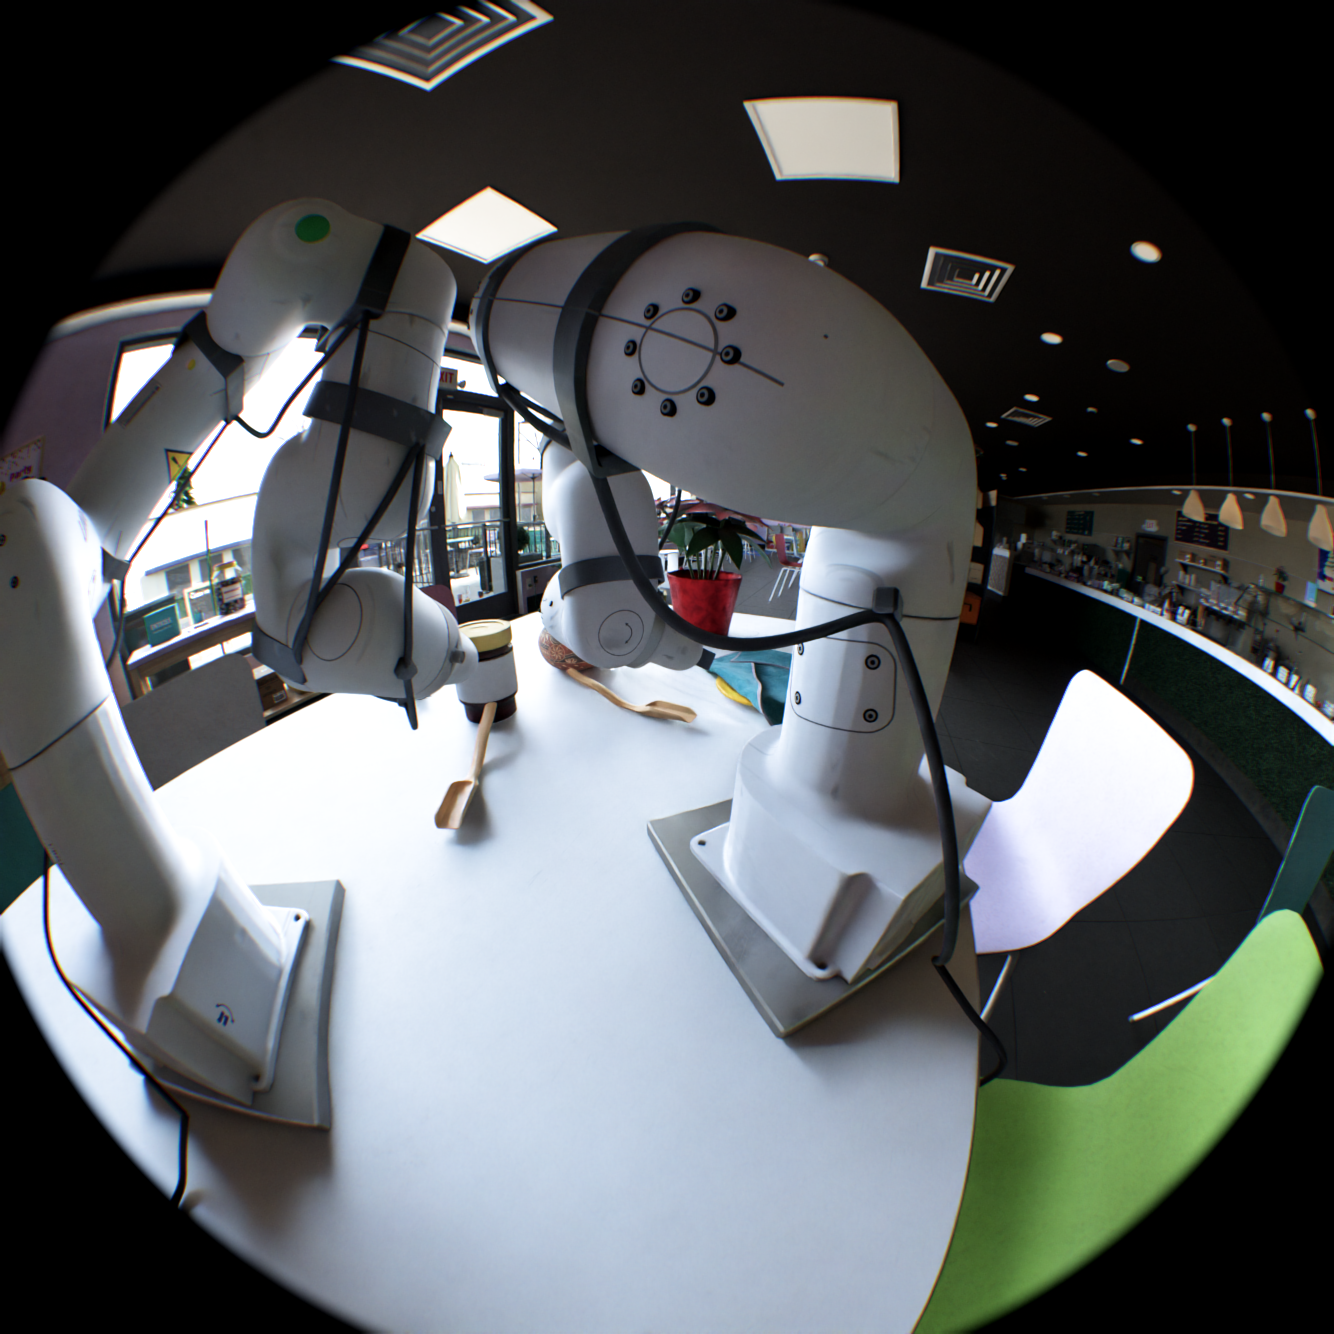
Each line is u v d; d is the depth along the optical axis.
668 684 0.554
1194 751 1.377
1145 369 0.939
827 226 1.221
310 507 0.154
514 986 0.176
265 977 0.108
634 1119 0.114
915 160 0.472
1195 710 1.445
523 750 0.397
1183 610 1.867
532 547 9.916
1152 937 0.526
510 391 0.160
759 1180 0.083
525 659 0.640
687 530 0.763
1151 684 2.124
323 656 0.173
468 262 1.518
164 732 0.401
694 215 1.290
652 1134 0.107
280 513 0.151
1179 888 0.611
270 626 0.169
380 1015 0.139
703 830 0.281
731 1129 0.108
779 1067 0.137
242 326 0.072
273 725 0.407
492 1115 0.106
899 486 0.093
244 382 0.120
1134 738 0.366
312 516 0.158
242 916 0.112
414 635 0.210
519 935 0.208
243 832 0.229
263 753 0.345
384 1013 0.141
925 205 0.768
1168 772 0.269
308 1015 0.112
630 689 0.538
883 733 0.164
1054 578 4.240
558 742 0.414
